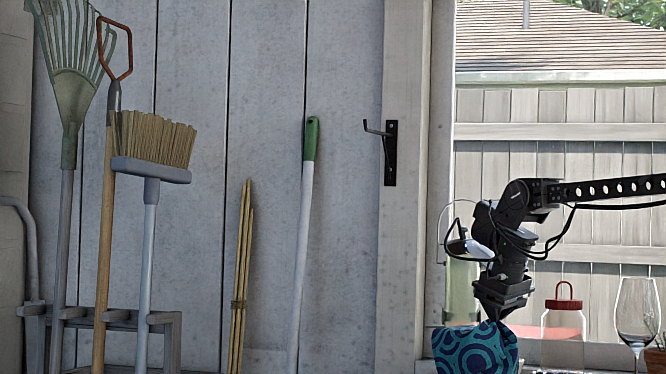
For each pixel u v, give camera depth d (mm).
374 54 2661
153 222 2538
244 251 2701
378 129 2652
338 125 2684
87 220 2889
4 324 2837
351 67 2678
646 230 6083
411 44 2607
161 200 2824
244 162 2757
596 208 2058
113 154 2579
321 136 2696
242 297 2696
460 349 2176
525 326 2599
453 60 2631
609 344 2499
